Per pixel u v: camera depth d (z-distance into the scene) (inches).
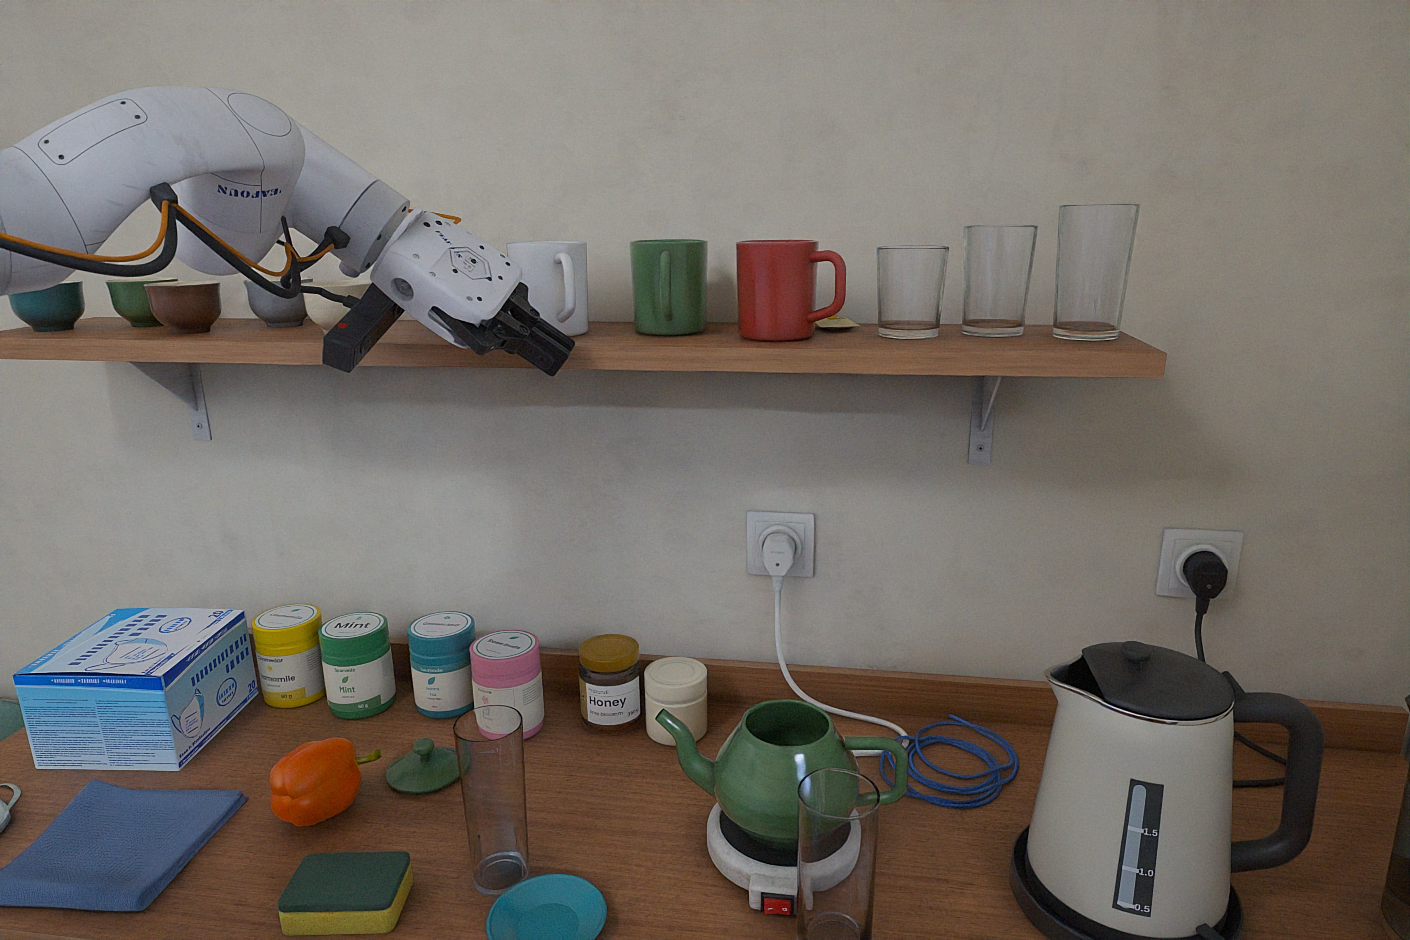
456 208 40.51
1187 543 39.09
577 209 39.65
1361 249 35.21
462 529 45.01
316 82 39.95
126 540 48.46
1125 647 28.64
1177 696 27.31
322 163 28.94
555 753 40.00
